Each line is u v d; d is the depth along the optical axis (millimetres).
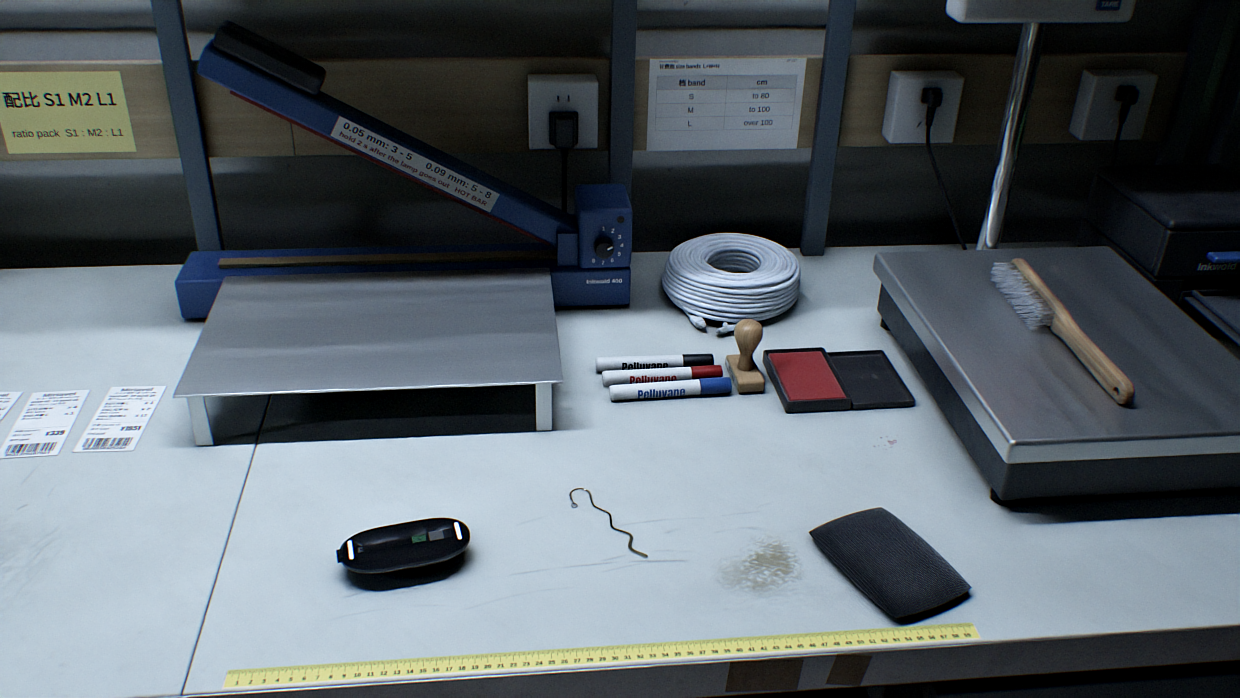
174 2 1254
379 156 1254
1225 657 933
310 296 1248
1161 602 937
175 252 1523
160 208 1488
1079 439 992
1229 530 1022
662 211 1562
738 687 885
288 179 1475
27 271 1420
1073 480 1028
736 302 1310
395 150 1252
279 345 1152
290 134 1365
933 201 1604
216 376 1097
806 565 967
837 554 960
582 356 1267
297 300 1239
